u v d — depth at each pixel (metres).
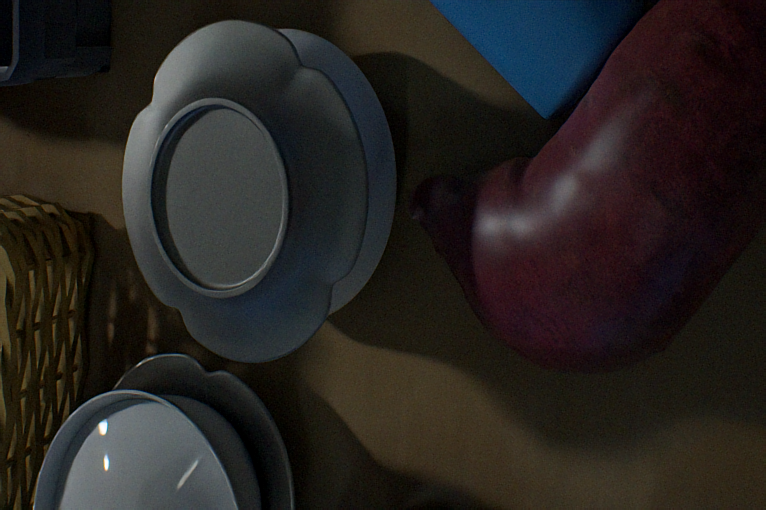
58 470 0.451
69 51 0.468
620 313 0.349
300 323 0.394
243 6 0.474
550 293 0.360
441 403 0.443
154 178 0.398
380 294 0.452
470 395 0.438
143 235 0.418
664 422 0.409
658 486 0.411
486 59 0.394
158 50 0.492
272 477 0.453
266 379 0.475
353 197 0.384
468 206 0.387
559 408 0.424
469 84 0.434
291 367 0.470
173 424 0.427
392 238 0.449
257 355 0.402
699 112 0.329
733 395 0.399
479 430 0.437
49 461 0.446
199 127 0.391
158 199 0.399
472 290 0.386
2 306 0.445
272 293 0.389
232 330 0.403
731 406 0.400
